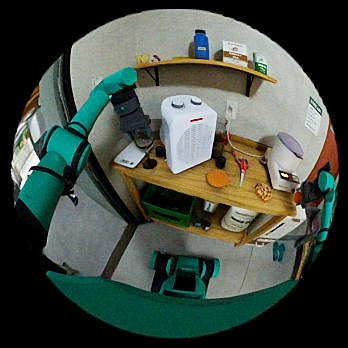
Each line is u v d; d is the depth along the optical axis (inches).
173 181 21.57
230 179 21.22
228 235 38.21
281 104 16.61
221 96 23.27
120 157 25.75
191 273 15.27
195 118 16.48
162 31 12.64
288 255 27.50
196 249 41.25
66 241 37.82
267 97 17.75
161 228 48.05
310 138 15.59
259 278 26.02
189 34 12.57
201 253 39.91
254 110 21.90
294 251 27.00
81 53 6.60
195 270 16.68
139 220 48.73
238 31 6.77
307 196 10.02
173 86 25.47
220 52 14.69
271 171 19.72
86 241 40.98
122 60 17.47
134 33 12.87
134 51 18.45
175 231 46.99
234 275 30.96
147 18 7.37
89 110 8.70
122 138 29.43
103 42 8.69
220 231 39.70
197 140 19.64
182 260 19.86
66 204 54.15
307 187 10.37
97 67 13.02
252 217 29.76
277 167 18.17
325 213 3.69
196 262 19.28
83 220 48.54
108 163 26.96
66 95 10.85
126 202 37.81
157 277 29.09
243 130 26.95
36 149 63.46
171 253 40.66
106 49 11.21
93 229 45.94
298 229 29.32
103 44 9.25
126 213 40.31
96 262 34.69
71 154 7.05
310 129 14.04
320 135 11.52
